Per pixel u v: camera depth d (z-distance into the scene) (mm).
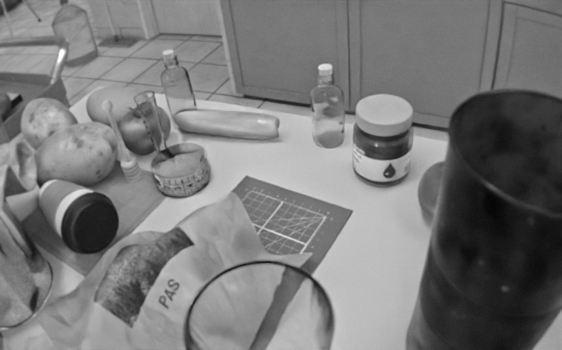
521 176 252
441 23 1456
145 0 2787
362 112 425
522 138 236
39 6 4711
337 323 342
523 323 198
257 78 1999
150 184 502
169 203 475
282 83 1956
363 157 441
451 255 208
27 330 355
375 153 427
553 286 174
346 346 325
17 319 354
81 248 396
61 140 467
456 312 221
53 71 714
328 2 1602
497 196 163
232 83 2098
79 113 664
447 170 199
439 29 1475
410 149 436
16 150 457
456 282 211
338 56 1733
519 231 162
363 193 455
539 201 253
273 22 1766
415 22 1501
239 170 506
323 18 1657
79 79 2588
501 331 206
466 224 188
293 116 581
